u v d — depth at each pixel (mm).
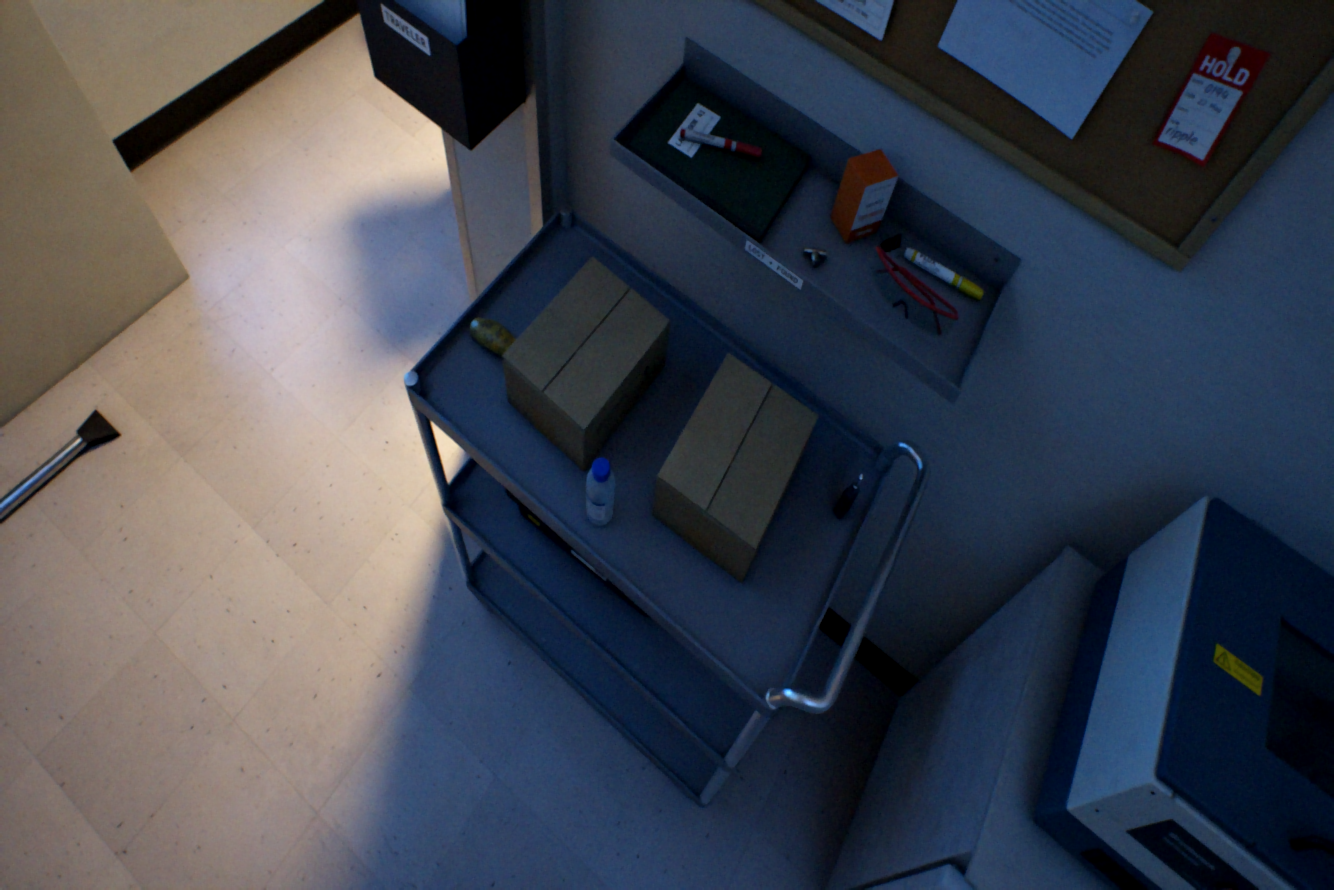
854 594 1843
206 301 2268
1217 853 803
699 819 1780
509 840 1709
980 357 1183
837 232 1103
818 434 1290
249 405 2128
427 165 2638
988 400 1224
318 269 2375
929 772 1381
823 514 1220
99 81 2271
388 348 2273
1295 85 738
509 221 1649
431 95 1263
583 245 1419
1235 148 799
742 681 1056
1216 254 880
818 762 1874
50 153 1818
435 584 1961
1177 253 891
